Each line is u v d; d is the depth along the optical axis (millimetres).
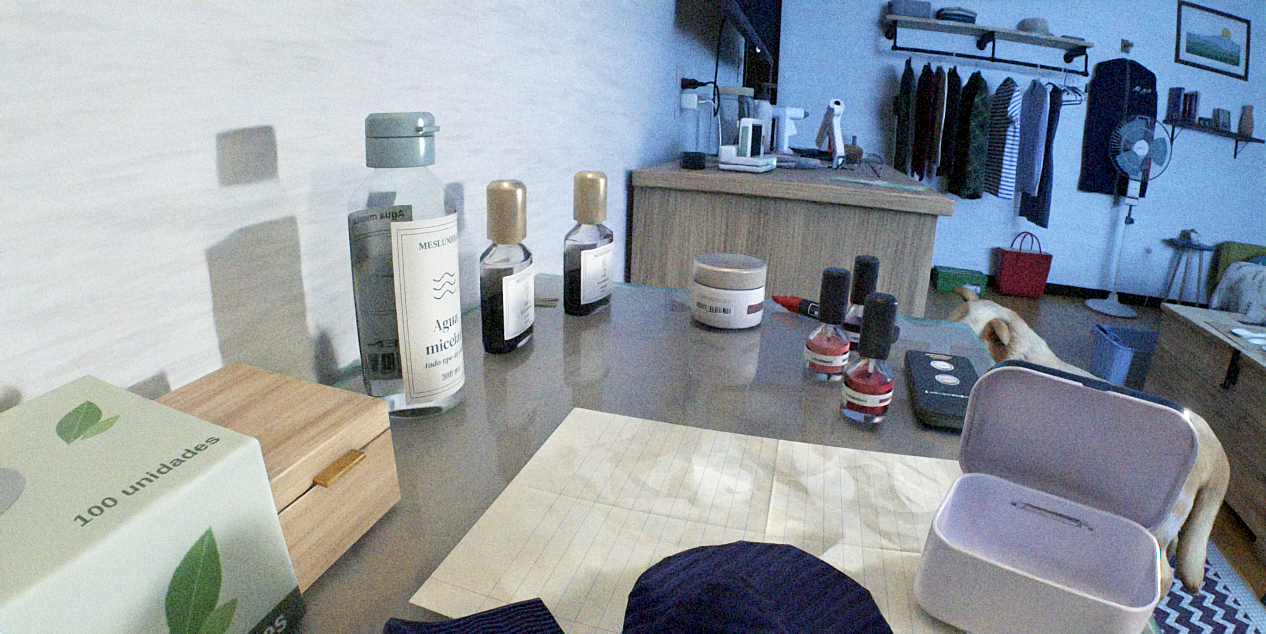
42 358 180
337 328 377
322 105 336
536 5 590
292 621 166
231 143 274
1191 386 1535
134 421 151
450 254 310
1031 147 3163
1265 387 1159
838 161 1326
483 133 531
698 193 930
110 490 118
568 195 743
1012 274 3489
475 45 494
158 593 115
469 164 516
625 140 935
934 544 184
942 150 3394
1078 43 2979
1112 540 185
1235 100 2916
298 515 182
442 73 455
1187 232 3156
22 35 151
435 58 443
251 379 237
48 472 117
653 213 958
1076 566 196
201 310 268
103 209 206
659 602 194
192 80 243
